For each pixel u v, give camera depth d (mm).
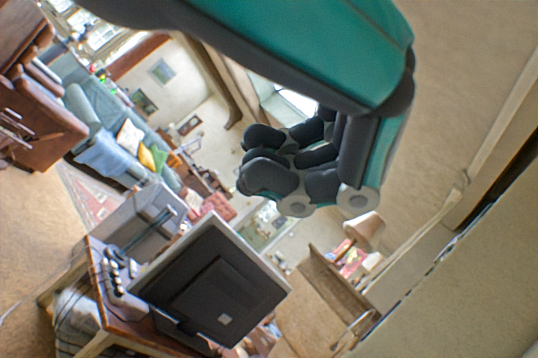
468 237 1193
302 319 2459
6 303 1656
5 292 1698
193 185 8080
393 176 4011
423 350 1079
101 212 3600
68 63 4246
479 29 1715
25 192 2573
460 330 1077
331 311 2429
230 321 2017
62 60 4312
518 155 2016
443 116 2476
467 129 2362
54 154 2885
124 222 2367
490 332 1054
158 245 2508
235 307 1991
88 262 1709
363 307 2371
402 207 4522
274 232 10357
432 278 1165
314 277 2556
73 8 6998
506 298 1083
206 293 1839
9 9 2549
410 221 4666
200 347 1937
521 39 1571
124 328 1485
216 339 2050
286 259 7298
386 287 2361
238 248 1862
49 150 2828
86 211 3292
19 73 2451
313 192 74
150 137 5284
